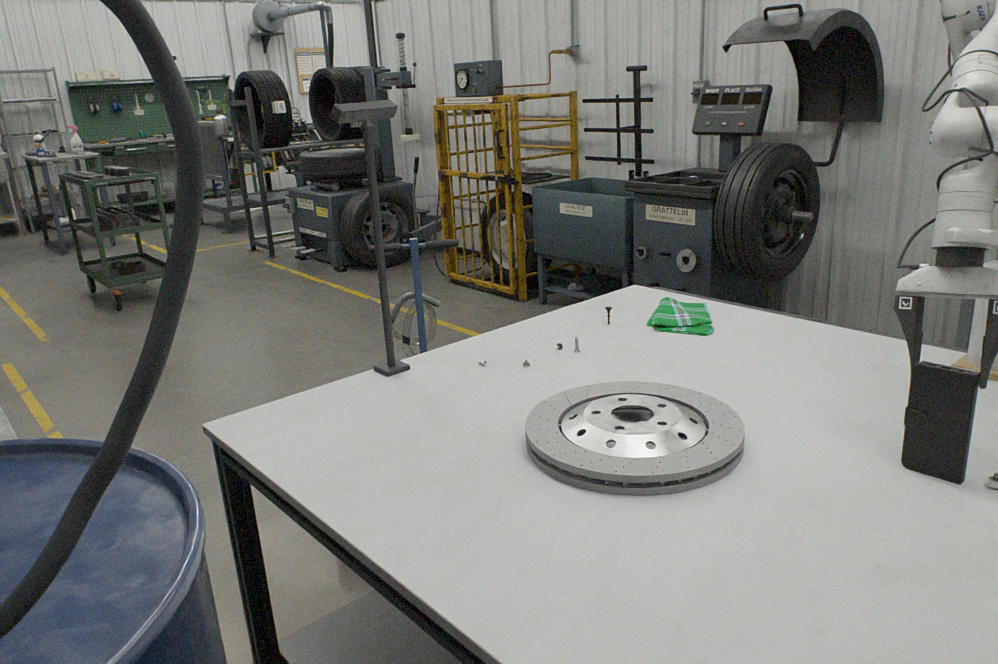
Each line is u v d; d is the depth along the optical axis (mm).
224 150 7799
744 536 1039
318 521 1147
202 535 671
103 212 5479
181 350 4391
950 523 1042
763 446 1279
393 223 6037
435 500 1172
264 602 1600
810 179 3572
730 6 4040
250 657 1981
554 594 945
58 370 4179
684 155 4480
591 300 2149
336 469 1284
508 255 4881
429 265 6074
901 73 3477
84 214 8897
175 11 9548
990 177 1082
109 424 3448
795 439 1296
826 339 1749
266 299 5358
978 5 1232
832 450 1253
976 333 1501
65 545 425
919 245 3594
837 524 1054
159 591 620
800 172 3515
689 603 916
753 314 1951
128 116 9419
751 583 944
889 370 1557
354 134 6978
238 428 1461
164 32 9528
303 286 5652
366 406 1528
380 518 1132
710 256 3658
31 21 8636
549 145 5311
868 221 3751
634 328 1897
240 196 8755
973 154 1108
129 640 540
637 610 909
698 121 4036
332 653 1645
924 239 3571
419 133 6469
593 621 895
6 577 650
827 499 1115
